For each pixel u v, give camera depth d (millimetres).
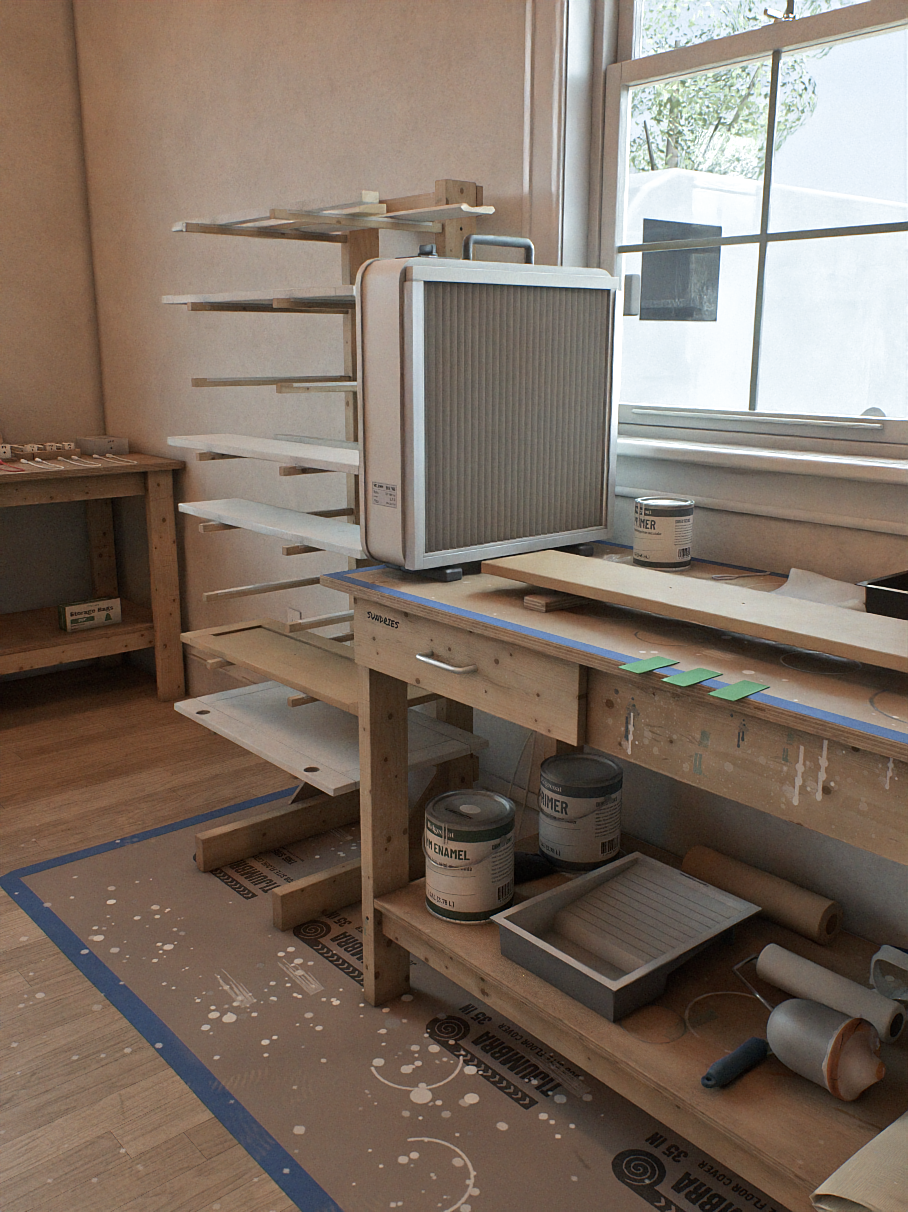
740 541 2098
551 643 1539
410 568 1873
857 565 1920
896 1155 1370
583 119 2300
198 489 3751
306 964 2293
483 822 1964
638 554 2019
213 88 3289
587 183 2340
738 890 2028
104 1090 1913
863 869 2003
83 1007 2147
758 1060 1613
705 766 1426
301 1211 1650
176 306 3672
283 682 2430
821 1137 1473
